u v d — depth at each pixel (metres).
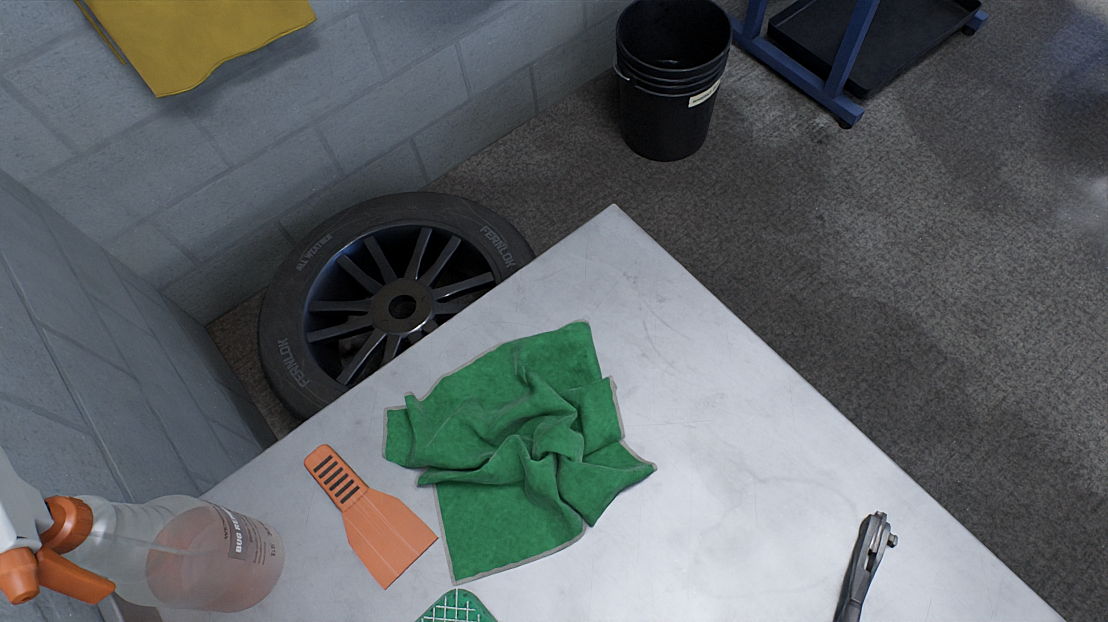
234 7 1.207
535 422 0.685
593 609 0.621
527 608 0.624
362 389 0.726
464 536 0.651
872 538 0.622
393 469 0.686
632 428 0.697
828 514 0.652
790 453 0.680
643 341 0.741
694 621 0.614
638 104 1.802
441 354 0.741
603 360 0.732
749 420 0.697
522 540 0.647
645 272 0.780
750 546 0.642
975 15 2.113
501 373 0.725
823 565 0.632
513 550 0.644
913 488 0.661
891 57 2.029
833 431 0.689
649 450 0.686
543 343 0.714
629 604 0.622
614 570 0.636
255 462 0.694
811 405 0.702
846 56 1.841
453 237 1.640
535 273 0.784
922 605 0.614
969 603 0.614
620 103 1.922
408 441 0.693
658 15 1.829
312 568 0.646
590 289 0.772
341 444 0.699
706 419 0.699
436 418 0.701
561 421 0.648
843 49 1.834
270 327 1.527
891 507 0.653
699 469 0.676
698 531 0.649
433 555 0.647
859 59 2.030
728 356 0.730
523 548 0.644
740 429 0.693
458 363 0.736
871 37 2.069
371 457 0.692
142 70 1.188
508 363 0.729
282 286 1.572
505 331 0.752
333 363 1.542
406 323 1.543
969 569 0.626
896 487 0.662
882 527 0.627
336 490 0.665
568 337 0.716
